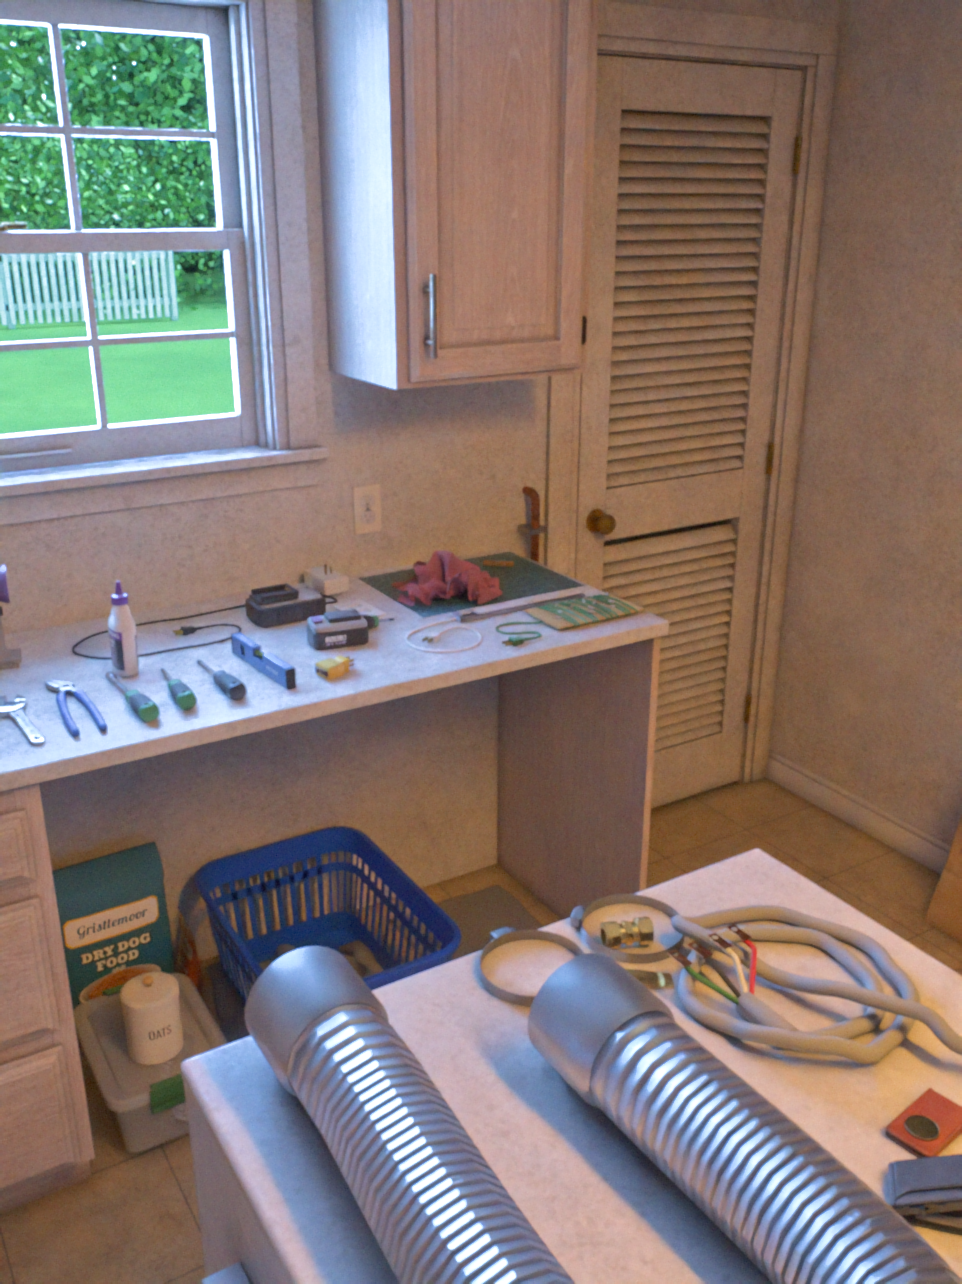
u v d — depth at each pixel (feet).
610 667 8.452
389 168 6.975
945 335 9.375
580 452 9.649
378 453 8.667
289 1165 3.110
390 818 9.763
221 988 8.846
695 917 4.048
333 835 9.341
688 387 10.114
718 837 10.984
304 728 9.053
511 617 7.933
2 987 6.127
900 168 9.448
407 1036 3.591
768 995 3.776
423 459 8.885
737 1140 2.794
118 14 7.142
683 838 10.967
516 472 9.372
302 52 7.504
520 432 9.276
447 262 7.285
